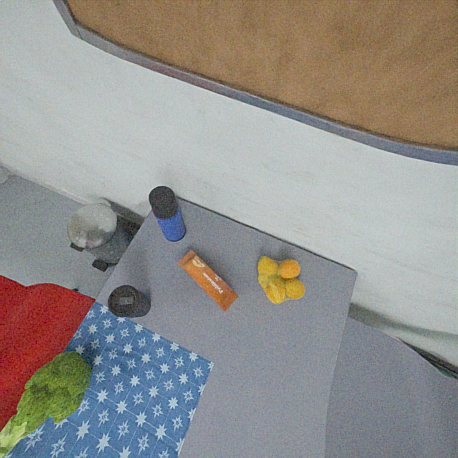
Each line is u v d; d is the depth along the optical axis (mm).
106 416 713
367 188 531
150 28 415
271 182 652
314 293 840
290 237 879
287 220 786
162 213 683
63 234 1674
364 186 529
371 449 938
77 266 1598
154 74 509
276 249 894
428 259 662
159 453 689
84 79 619
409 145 392
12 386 987
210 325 800
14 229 1682
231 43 376
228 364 760
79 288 1548
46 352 1022
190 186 866
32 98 814
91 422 710
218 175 730
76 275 1577
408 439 958
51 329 1049
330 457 907
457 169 432
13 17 580
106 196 1406
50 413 623
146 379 742
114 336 783
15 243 1647
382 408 980
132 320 802
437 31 305
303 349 778
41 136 1050
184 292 835
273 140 526
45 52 609
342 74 350
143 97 581
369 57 328
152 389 734
